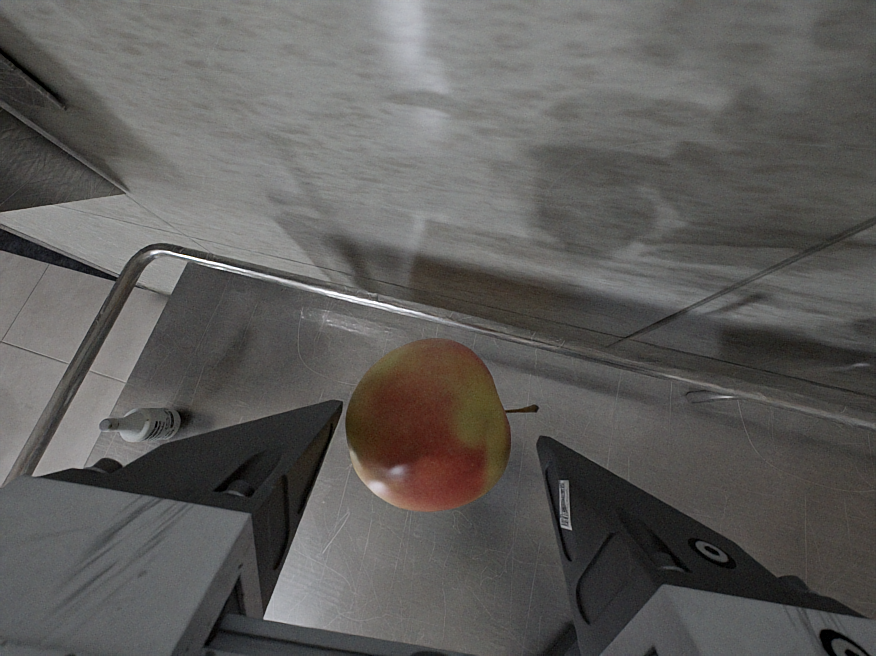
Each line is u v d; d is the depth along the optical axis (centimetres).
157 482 6.5
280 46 15.2
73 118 26.0
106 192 35.2
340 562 20.9
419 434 9.5
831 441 20.2
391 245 31.6
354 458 10.7
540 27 11.8
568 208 20.1
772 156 13.8
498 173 19.0
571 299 31.9
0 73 21.9
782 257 19.0
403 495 9.9
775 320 25.4
